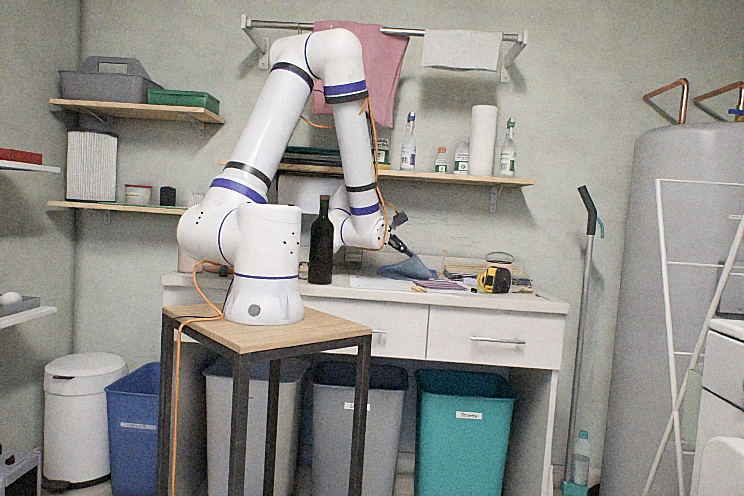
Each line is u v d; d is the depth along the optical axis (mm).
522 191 2170
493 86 2145
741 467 826
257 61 2175
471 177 1928
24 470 1698
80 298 2275
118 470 1932
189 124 2204
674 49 2108
